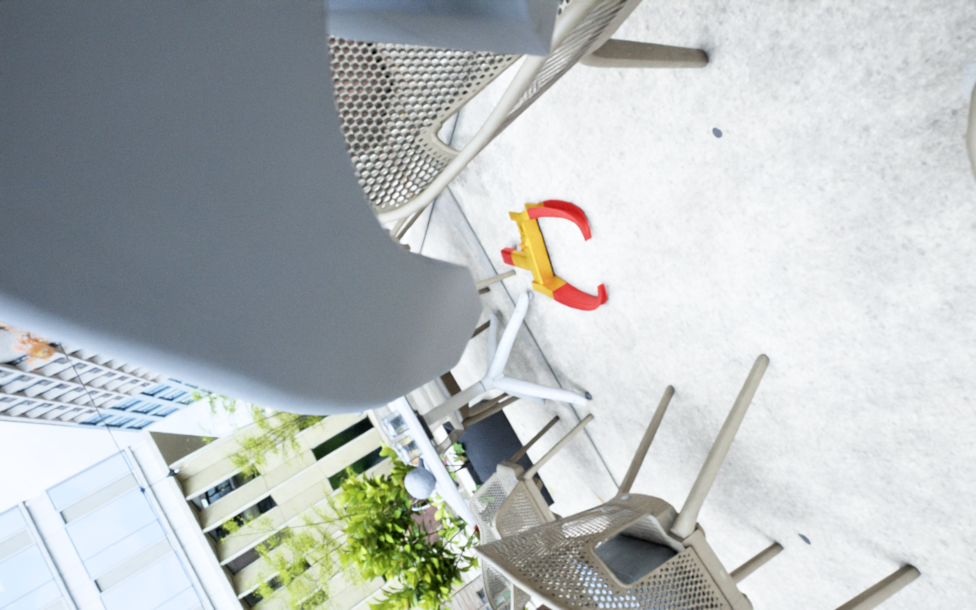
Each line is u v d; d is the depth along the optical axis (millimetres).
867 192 888
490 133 522
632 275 1595
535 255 1953
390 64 750
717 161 1120
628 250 1550
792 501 1469
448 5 94
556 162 1646
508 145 1852
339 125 52
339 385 64
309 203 51
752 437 1482
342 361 63
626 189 1421
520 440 3815
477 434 3727
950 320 875
